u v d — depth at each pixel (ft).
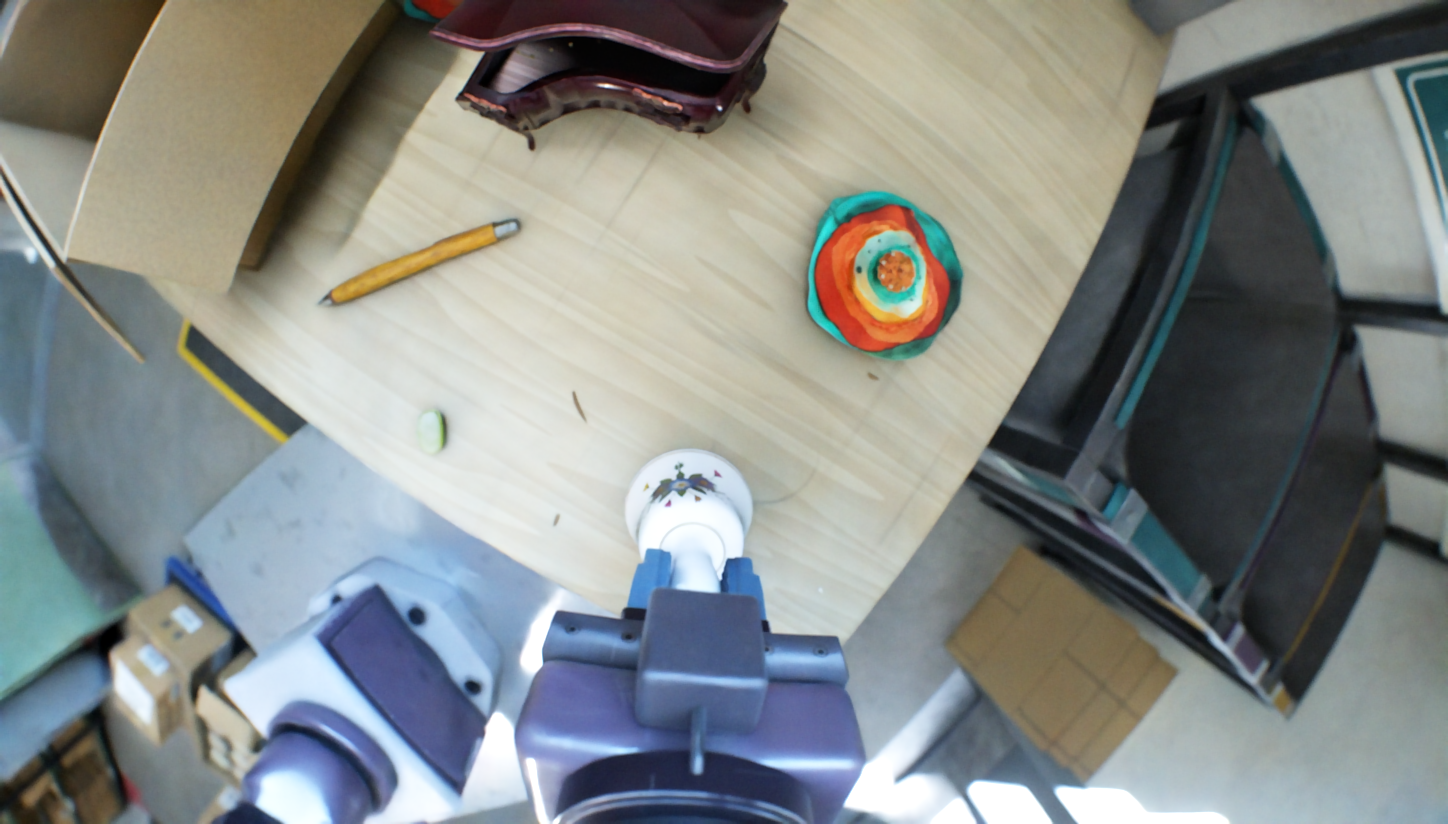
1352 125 0.557
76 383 3.252
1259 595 1.575
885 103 0.854
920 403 0.981
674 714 0.370
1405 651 0.989
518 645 1.631
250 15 0.394
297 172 0.766
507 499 0.958
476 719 1.457
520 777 1.769
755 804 0.305
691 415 0.951
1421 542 1.074
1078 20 0.821
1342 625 1.456
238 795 4.520
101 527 3.638
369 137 0.787
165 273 0.501
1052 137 0.884
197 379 3.493
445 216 0.839
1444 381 0.652
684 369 0.933
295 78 0.521
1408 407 0.914
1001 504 3.982
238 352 0.843
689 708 0.367
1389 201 0.579
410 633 1.404
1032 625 3.894
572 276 0.884
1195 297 1.662
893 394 0.973
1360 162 0.608
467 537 1.537
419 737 1.155
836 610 1.063
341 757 0.945
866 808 5.089
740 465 0.978
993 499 4.031
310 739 0.916
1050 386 1.296
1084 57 0.843
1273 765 1.515
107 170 0.335
